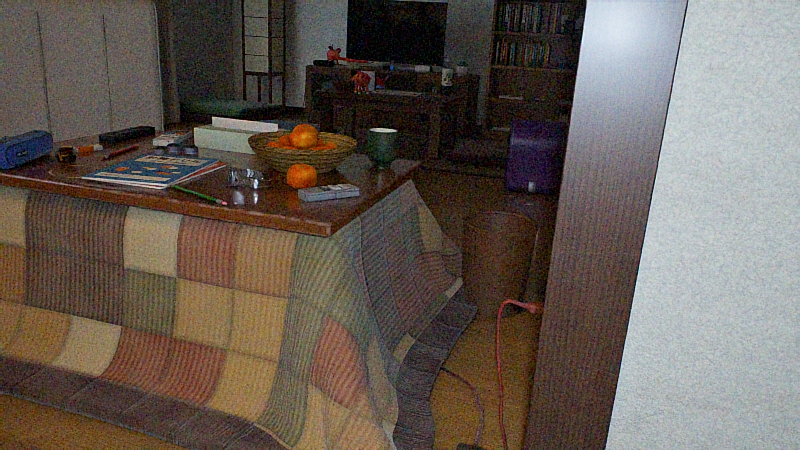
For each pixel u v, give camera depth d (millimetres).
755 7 565
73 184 1210
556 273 684
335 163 1400
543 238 2282
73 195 1215
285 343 1140
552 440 741
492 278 1581
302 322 1096
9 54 2128
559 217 666
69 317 1294
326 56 4824
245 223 1110
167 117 4172
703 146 610
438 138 3486
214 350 1195
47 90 2214
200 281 1191
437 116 3454
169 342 1226
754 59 576
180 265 1199
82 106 2283
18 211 1299
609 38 604
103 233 1240
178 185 1240
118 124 2368
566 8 4181
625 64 606
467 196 2807
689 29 586
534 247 1614
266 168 1426
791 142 585
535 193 2922
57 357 1267
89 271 1270
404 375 1277
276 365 1147
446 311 1563
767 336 639
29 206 1291
